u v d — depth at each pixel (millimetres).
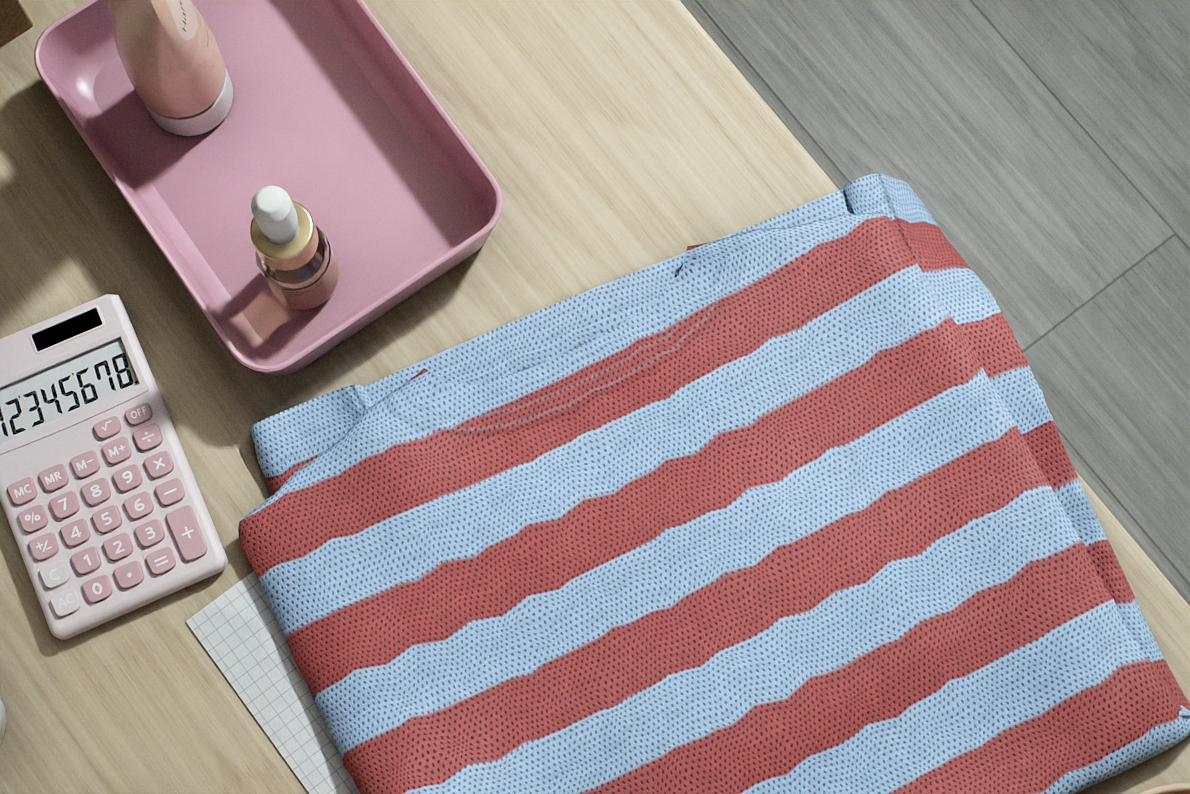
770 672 772
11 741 774
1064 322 1759
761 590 780
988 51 1822
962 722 769
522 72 843
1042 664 768
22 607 787
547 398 804
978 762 763
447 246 822
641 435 799
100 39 837
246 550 784
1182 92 1813
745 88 841
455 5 850
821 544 784
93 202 828
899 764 767
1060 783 756
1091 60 1820
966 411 795
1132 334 1757
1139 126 1804
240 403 807
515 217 827
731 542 784
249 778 771
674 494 791
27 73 842
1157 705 759
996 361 808
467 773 757
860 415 800
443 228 824
